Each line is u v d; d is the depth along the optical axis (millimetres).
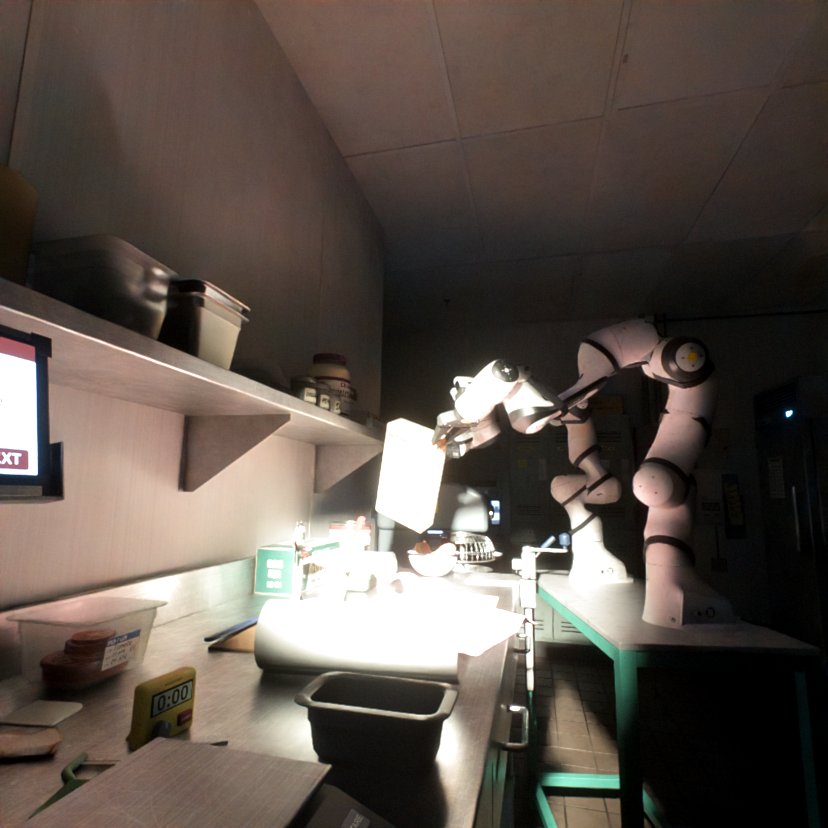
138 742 552
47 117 892
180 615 1141
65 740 579
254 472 1528
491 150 2262
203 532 1287
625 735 1024
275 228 1686
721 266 3353
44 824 348
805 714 1029
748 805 1982
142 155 1110
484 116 2059
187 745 459
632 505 3725
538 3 1582
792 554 3307
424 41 1722
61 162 917
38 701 675
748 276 3497
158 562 1132
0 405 498
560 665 3581
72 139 940
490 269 3457
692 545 1222
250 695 715
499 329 4587
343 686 618
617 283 3644
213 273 1350
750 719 2763
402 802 474
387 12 1621
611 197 2601
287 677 787
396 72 1851
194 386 886
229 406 1092
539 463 3948
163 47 1181
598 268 3410
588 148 2238
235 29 1477
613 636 1097
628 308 4123
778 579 3505
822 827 988
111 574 1006
